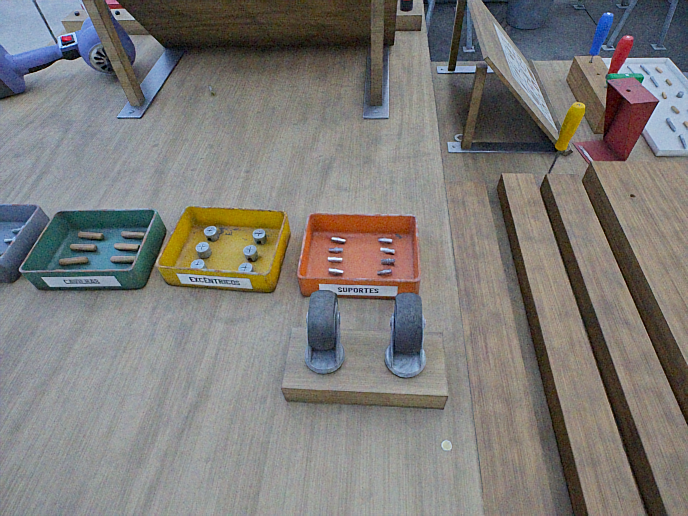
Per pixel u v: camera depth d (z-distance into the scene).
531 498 0.566
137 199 0.572
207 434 0.371
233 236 0.517
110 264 0.496
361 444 0.360
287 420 0.375
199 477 0.349
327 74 0.768
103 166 0.621
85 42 0.726
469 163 1.044
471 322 0.740
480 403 0.649
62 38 0.734
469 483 0.338
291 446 0.361
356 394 0.363
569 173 1.005
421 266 0.479
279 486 0.342
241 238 0.514
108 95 0.752
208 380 0.402
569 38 2.424
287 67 0.791
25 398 0.398
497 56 0.962
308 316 0.341
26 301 0.471
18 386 0.406
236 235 0.517
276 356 0.415
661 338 0.697
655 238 0.797
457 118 1.169
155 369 0.412
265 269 0.482
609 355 0.666
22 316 0.458
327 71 0.775
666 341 0.684
